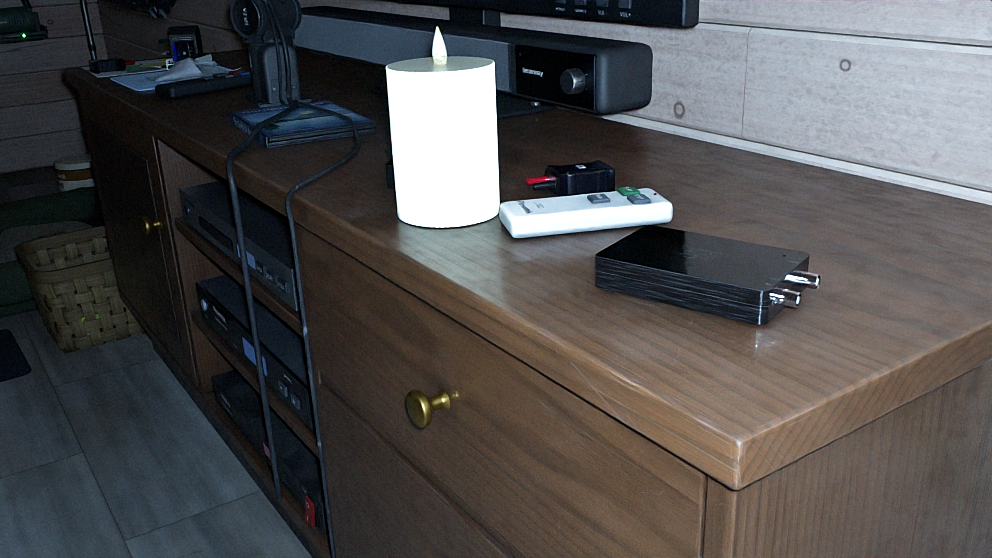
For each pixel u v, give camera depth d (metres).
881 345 0.510
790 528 0.493
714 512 0.470
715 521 0.471
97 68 1.648
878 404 0.485
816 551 0.517
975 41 0.747
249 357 1.203
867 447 0.516
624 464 0.527
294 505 1.178
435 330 0.694
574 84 0.907
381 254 0.710
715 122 1.003
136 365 1.897
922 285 0.589
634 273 0.579
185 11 2.578
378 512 0.897
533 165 0.918
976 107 0.757
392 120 0.731
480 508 0.701
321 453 0.915
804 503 0.494
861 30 0.829
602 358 0.507
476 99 0.708
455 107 0.702
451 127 0.706
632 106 0.932
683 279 0.558
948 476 0.587
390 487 0.853
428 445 0.756
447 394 0.703
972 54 0.749
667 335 0.532
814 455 0.485
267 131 1.057
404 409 0.781
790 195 0.788
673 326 0.544
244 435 1.347
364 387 0.848
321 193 0.848
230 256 1.166
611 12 0.912
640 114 1.102
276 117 1.104
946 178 0.795
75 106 3.596
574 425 0.562
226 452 1.565
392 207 0.797
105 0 3.401
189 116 1.236
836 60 0.858
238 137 1.096
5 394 1.796
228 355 1.282
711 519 0.473
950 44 0.769
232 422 1.384
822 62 0.871
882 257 0.639
